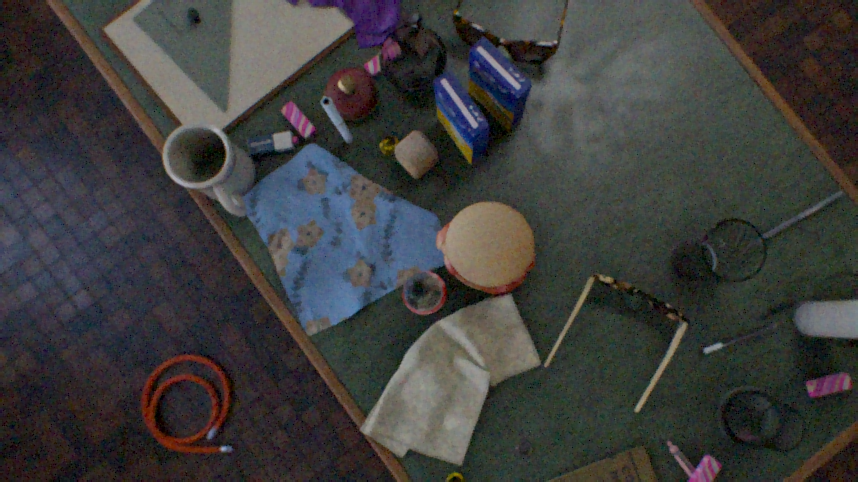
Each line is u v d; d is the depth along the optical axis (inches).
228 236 29.34
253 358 62.13
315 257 29.05
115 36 29.87
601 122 30.26
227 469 61.10
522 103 27.00
